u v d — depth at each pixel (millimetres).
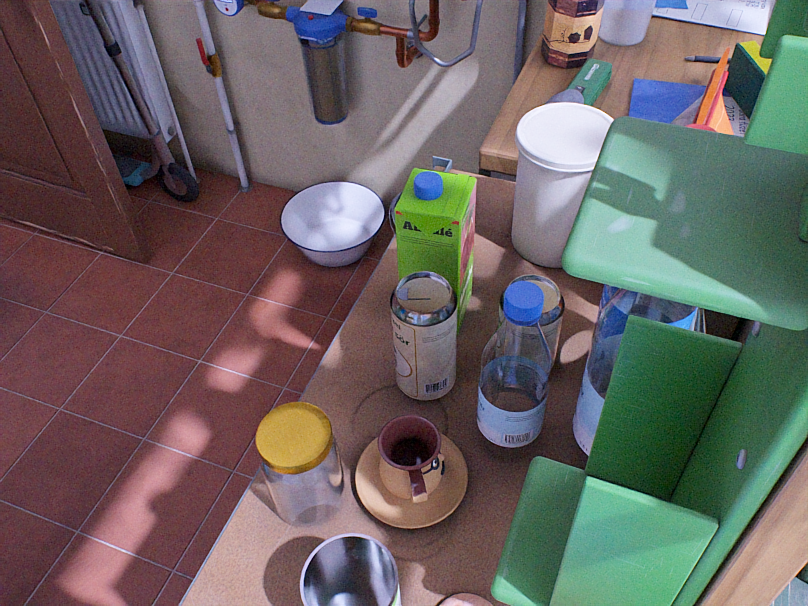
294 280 2147
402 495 721
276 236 2273
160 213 2365
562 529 602
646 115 1117
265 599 688
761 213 322
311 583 616
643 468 596
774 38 297
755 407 382
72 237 2268
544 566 582
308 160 2294
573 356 857
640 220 323
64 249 2272
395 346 772
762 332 417
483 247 981
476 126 1967
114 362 1976
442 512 725
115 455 1789
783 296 291
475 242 987
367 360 865
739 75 1108
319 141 2219
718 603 441
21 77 1823
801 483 335
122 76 2077
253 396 1885
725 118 793
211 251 2241
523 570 581
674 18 1303
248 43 2058
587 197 336
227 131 2264
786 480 340
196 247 2255
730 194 331
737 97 1121
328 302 2086
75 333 2048
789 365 334
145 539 1645
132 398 1897
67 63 1738
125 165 2399
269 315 2063
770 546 379
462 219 753
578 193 858
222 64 2148
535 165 849
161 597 1560
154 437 1818
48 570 1611
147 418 1855
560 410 810
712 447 478
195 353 1985
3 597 1575
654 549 431
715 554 410
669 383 513
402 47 1766
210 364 1961
